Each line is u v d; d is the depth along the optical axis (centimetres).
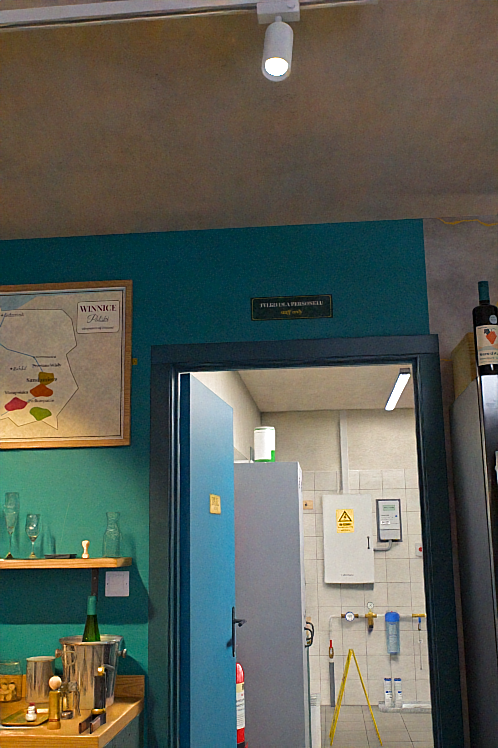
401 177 259.3
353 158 245.7
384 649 688.8
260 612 396.6
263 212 285.6
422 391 279.2
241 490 409.5
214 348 289.6
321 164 249.4
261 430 443.4
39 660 262.0
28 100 210.4
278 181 260.9
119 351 293.3
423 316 285.7
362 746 547.6
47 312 299.1
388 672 684.8
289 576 398.7
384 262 291.1
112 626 274.8
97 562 259.8
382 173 256.2
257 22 180.0
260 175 256.3
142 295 297.7
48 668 263.0
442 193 271.9
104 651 252.0
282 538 402.7
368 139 234.1
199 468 310.7
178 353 290.5
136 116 219.3
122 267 300.7
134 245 302.0
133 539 280.0
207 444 327.0
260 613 396.5
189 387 302.1
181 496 294.4
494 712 211.2
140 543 279.5
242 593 399.3
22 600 279.5
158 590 274.4
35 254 305.2
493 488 209.7
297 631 393.1
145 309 296.5
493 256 287.5
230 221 293.3
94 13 172.0
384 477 717.7
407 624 691.0
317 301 290.3
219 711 324.9
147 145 235.6
